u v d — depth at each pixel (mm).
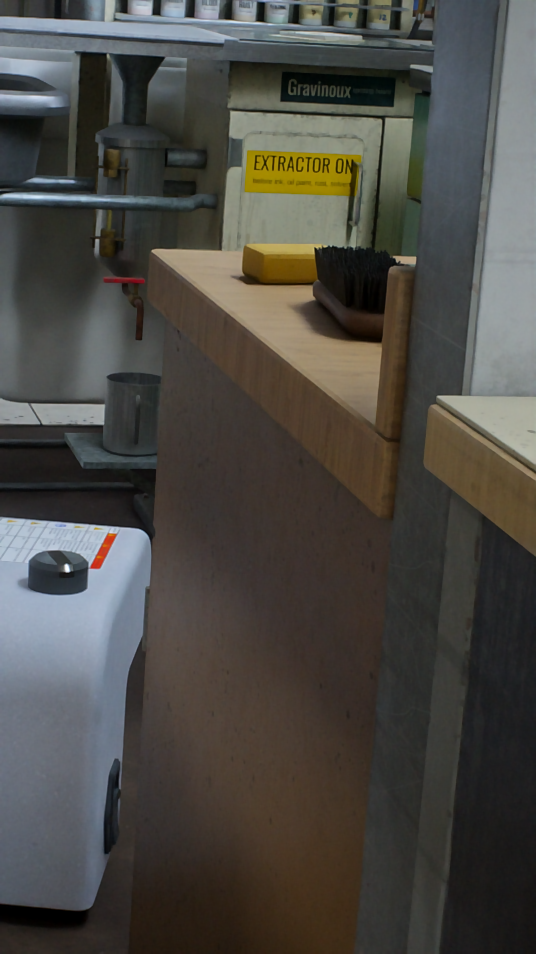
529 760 787
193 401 1381
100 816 2270
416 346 929
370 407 1019
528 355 879
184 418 1407
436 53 904
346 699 1045
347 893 1043
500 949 816
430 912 893
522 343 877
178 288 1380
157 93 3830
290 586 1147
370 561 1007
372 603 1004
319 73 3427
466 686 854
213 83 3493
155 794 1499
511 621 805
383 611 988
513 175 856
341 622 1054
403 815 946
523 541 764
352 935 1035
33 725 2203
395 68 3383
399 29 3796
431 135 910
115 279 3464
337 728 1060
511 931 804
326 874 1079
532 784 784
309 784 1110
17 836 2237
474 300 864
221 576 1304
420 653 924
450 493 886
